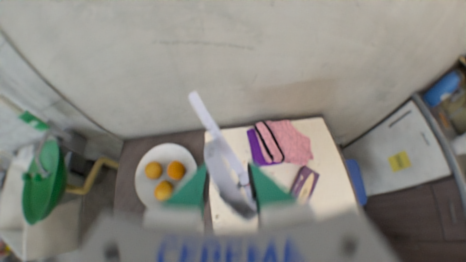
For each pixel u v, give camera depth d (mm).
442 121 291
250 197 140
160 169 357
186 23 173
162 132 444
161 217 56
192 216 58
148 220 53
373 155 769
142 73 235
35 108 176
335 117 536
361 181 599
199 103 162
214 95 334
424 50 175
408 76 297
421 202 345
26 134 229
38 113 193
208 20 175
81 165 600
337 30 193
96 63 179
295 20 183
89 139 379
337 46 227
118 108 301
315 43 225
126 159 400
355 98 417
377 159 731
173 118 387
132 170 382
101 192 561
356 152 951
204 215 325
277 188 77
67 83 182
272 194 72
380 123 700
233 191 81
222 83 303
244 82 310
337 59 260
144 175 368
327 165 381
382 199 652
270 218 56
